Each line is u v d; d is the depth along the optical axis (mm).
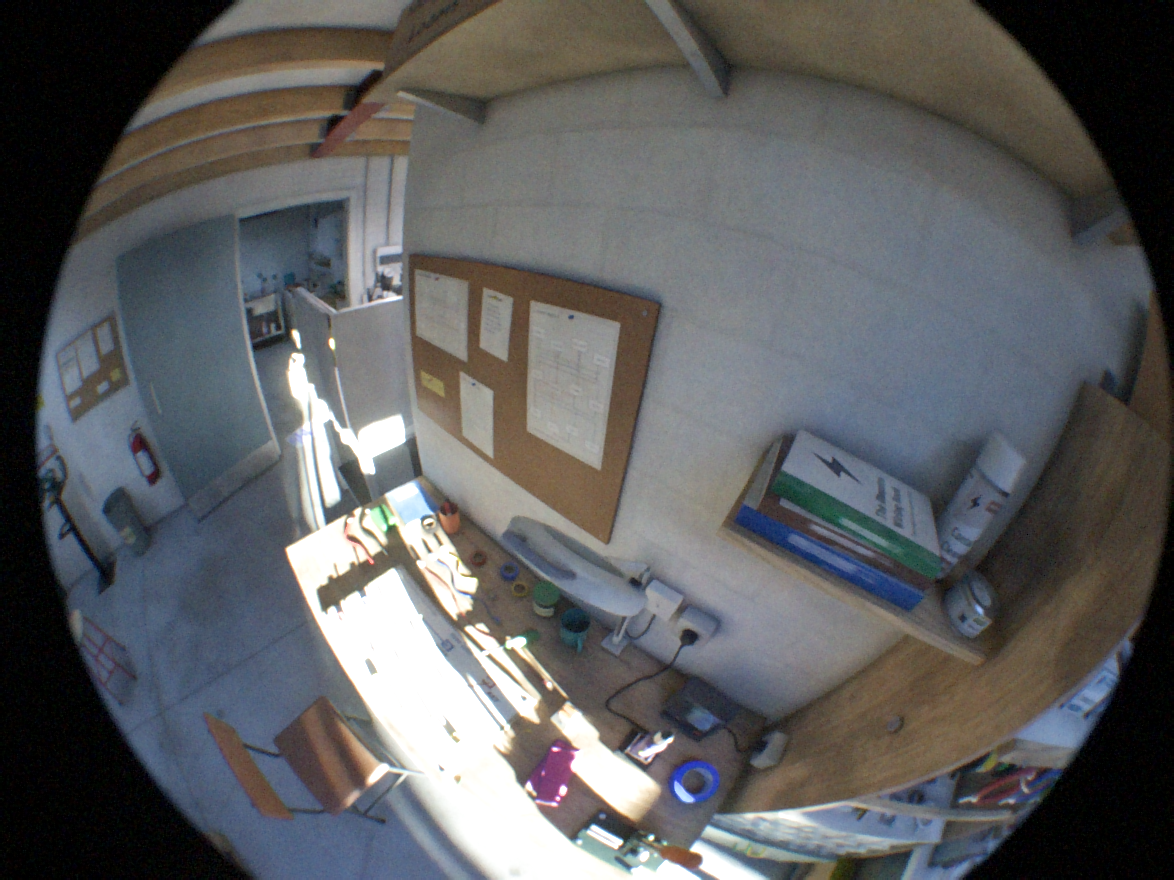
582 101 432
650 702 777
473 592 996
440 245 788
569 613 923
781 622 597
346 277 2285
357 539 1045
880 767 238
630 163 448
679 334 525
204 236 950
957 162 181
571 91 431
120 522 651
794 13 126
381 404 1242
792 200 348
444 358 929
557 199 548
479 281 728
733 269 437
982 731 118
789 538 336
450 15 227
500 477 990
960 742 139
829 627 531
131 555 757
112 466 669
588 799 525
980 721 132
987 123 101
